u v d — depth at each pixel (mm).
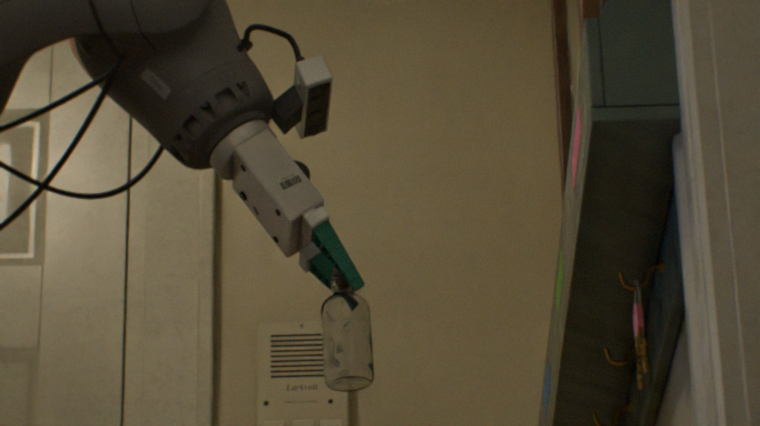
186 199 2950
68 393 2858
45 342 2888
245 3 3090
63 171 2990
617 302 1800
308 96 1831
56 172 1817
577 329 1853
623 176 1584
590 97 1514
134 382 2862
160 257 2916
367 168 2979
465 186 2965
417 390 2847
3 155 3007
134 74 1818
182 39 1803
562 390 1987
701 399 1444
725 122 1430
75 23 1780
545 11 3072
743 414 1354
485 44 3053
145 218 2958
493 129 2999
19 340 2891
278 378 2835
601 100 1512
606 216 1647
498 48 3050
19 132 3027
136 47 1800
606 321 1838
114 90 1841
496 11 3074
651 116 1506
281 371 2838
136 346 2882
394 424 2829
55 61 3060
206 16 1811
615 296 1789
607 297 1790
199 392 2828
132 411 2845
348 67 3044
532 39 3054
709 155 1427
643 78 1519
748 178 1414
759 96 1438
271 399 2824
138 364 2872
